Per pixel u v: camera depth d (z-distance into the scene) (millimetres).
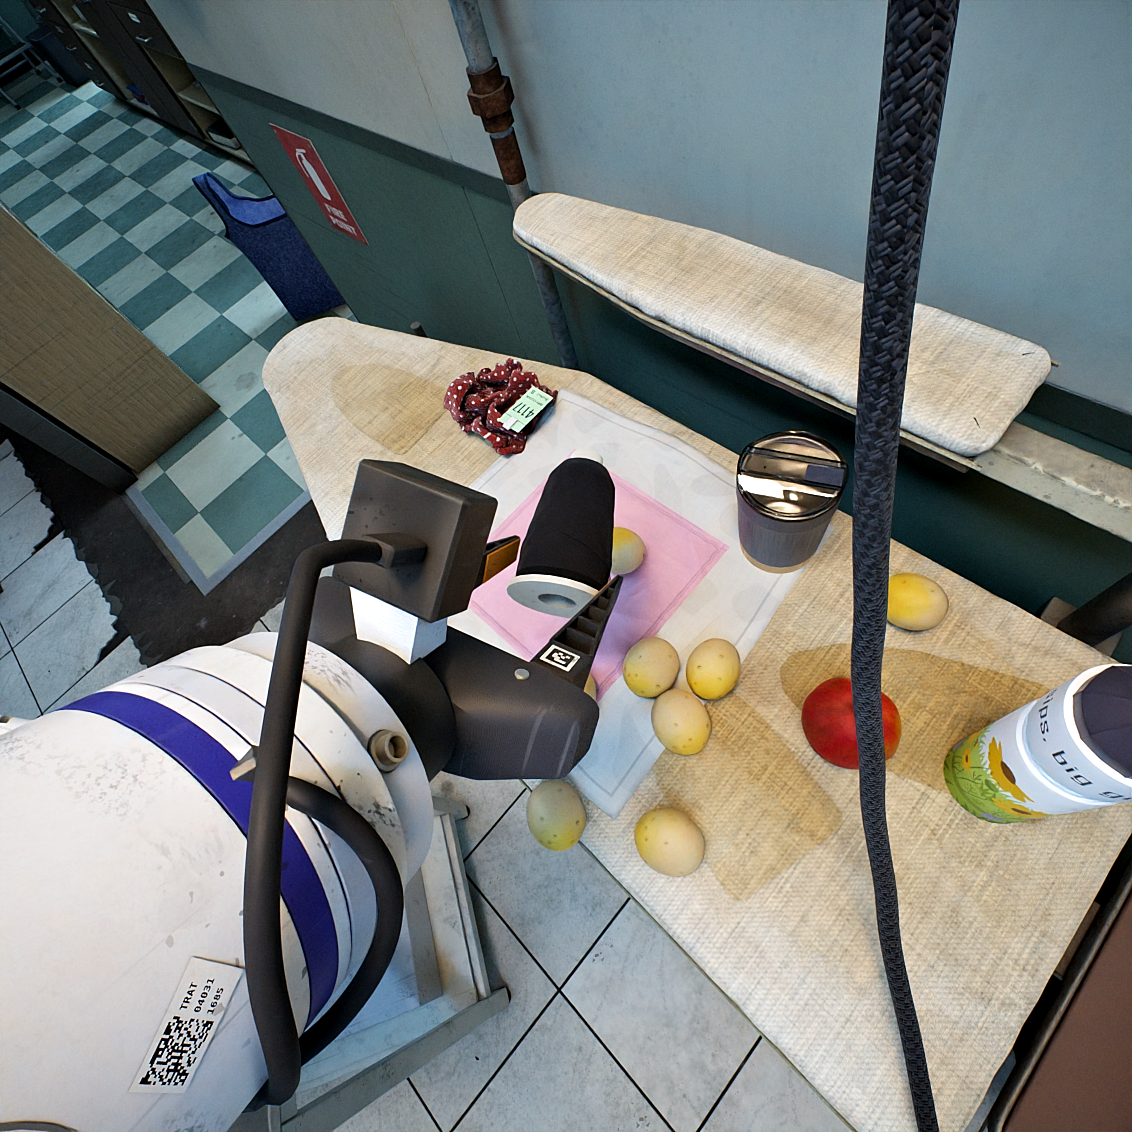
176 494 2135
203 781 121
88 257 3128
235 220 2116
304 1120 614
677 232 553
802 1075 410
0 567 2152
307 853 128
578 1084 1132
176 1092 99
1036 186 389
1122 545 546
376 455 740
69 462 2023
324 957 130
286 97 1049
